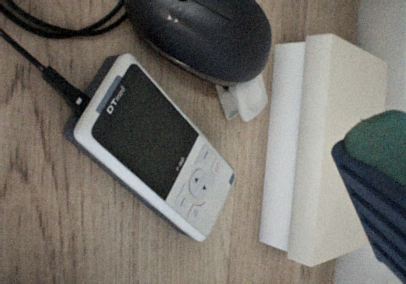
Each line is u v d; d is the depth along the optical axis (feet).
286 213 1.080
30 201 0.687
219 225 1.034
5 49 0.634
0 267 0.655
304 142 1.029
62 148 0.722
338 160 0.199
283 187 1.092
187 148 0.808
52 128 0.705
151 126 0.742
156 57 0.853
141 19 0.735
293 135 1.072
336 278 1.577
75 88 0.673
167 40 0.745
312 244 0.998
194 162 0.825
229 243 1.068
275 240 1.106
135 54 0.815
